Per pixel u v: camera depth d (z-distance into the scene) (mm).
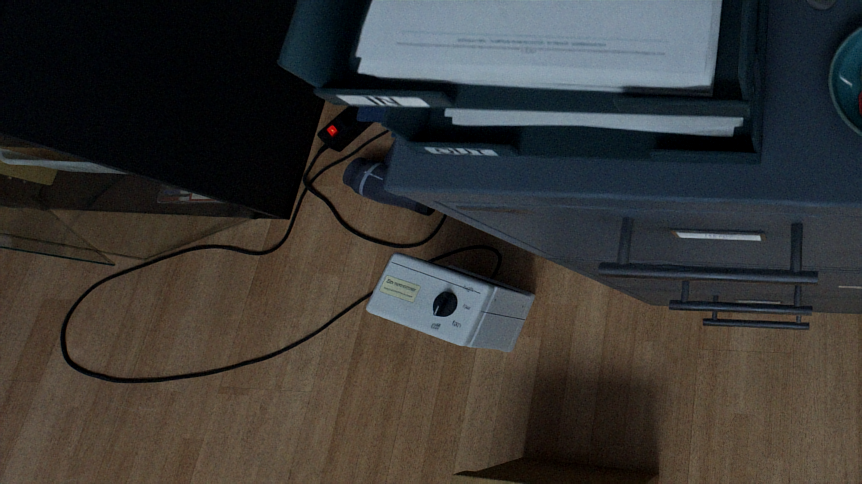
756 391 1401
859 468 1342
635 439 1376
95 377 1452
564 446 1376
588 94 430
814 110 535
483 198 535
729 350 1432
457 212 605
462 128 536
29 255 1563
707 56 419
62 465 1395
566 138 530
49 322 1505
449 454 1378
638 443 1373
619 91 428
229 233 1566
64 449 1406
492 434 1389
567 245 748
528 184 522
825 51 554
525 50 421
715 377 1414
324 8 421
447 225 1554
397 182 526
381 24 432
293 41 396
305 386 1436
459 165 529
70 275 1542
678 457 1361
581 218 603
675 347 1439
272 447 1394
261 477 1374
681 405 1396
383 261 1529
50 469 1393
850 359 1417
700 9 428
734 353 1430
